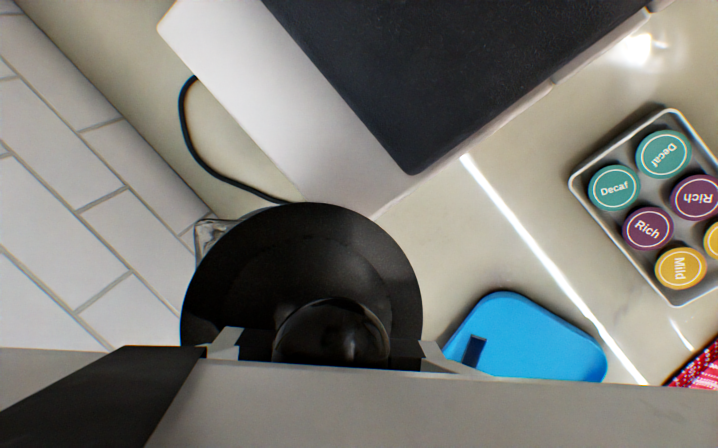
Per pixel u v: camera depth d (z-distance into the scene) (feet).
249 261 0.493
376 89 0.835
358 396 0.244
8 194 1.446
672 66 1.550
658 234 1.678
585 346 1.983
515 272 1.922
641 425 0.248
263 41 0.919
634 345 1.949
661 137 1.558
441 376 0.284
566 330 1.970
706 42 1.509
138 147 1.939
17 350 0.257
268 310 0.491
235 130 1.908
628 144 1.652
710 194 1.597
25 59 1.758
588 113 1.650
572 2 0.732
